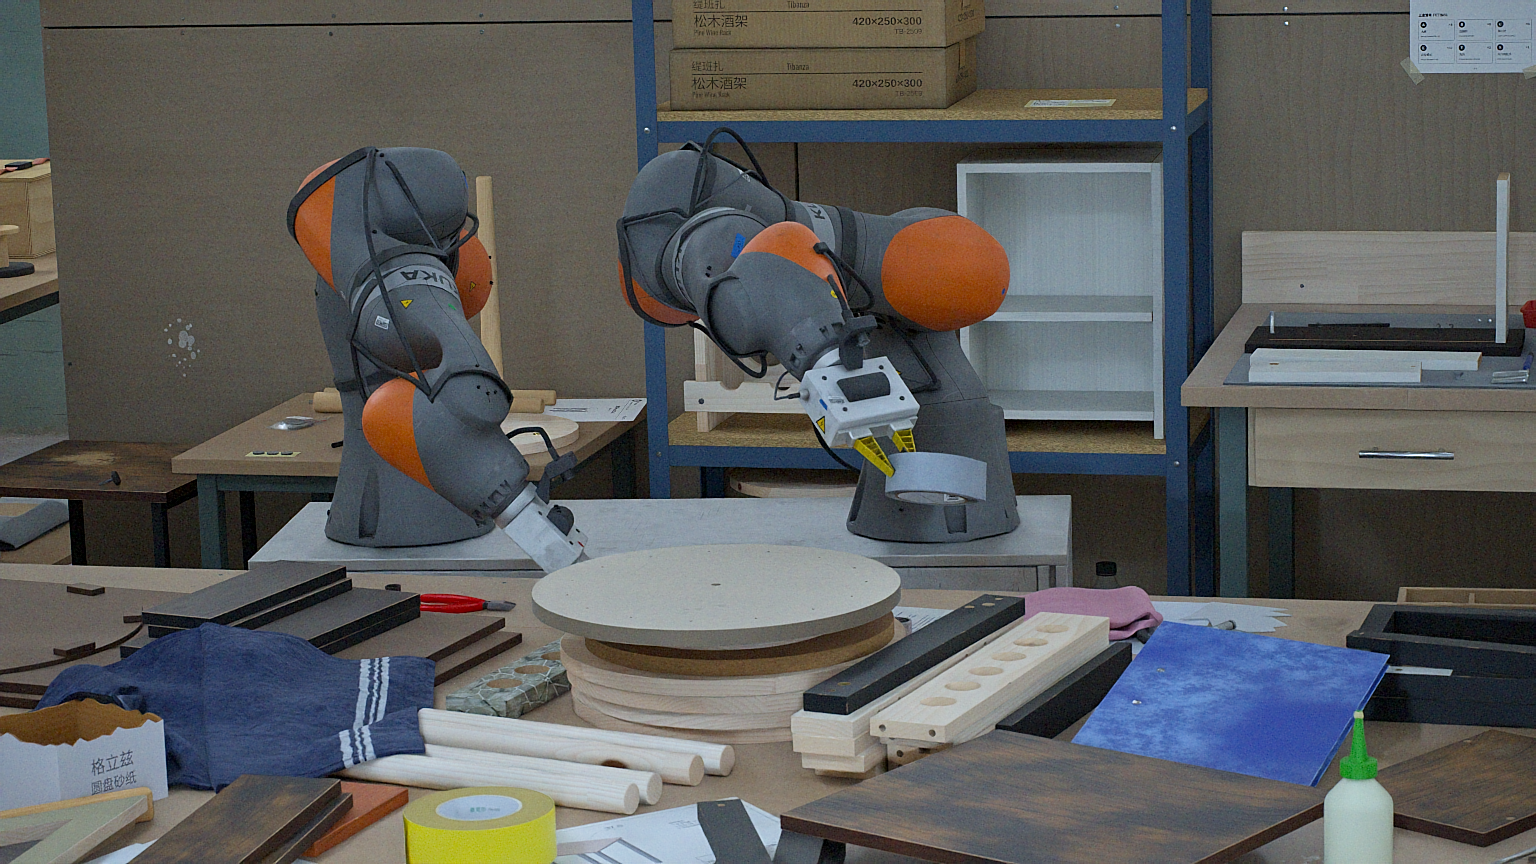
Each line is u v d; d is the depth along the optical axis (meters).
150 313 6.608
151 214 6.570
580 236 6.381
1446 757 3.643
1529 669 3.782
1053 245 6.049
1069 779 3.481
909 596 4.451
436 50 6.379
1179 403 5.813
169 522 6.680
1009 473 5.152
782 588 3.905
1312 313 5.939
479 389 4.359
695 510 5.219
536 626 4.358
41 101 9.403
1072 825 3.336
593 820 3.571
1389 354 5.453
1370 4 5.975
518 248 6.413
